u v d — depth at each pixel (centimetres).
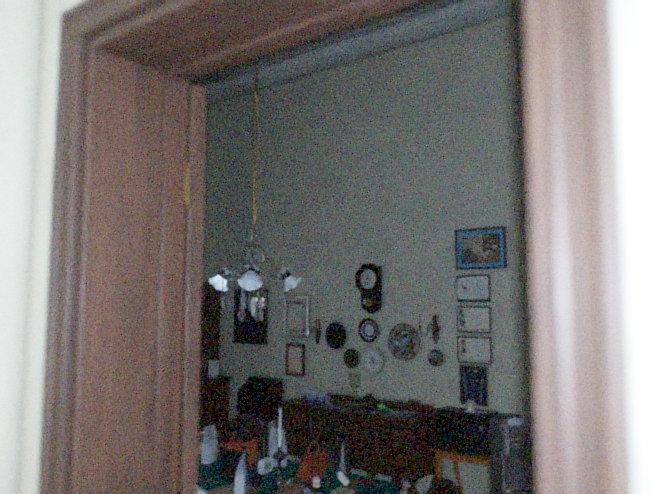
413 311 578.7
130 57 135.3
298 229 677.3
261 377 683.9
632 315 61.0
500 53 544.2
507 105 536.2
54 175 130.4
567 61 65.4
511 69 536.5
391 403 580.7
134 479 131.5
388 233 603.1
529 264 513.0
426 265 573.9
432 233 572.6
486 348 529.4
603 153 61.3
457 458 497.4
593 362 61.3
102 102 131.0
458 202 558.4
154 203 139.7
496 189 536.5
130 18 121.6
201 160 150.4
